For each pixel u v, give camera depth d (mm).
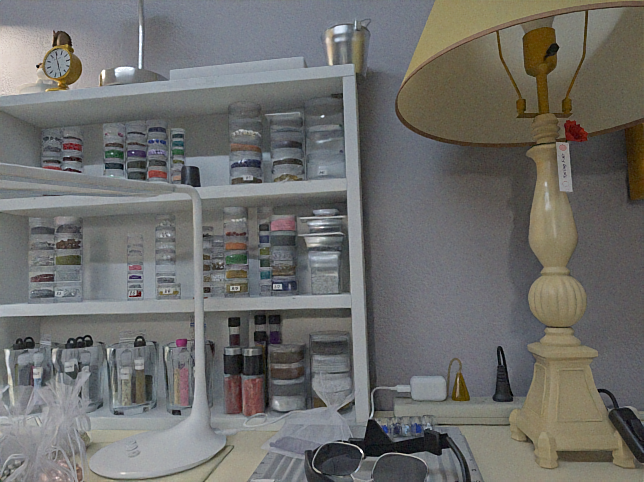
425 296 737
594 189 716
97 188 471
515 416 565
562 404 502
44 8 858
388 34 773
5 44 863
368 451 460
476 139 732
